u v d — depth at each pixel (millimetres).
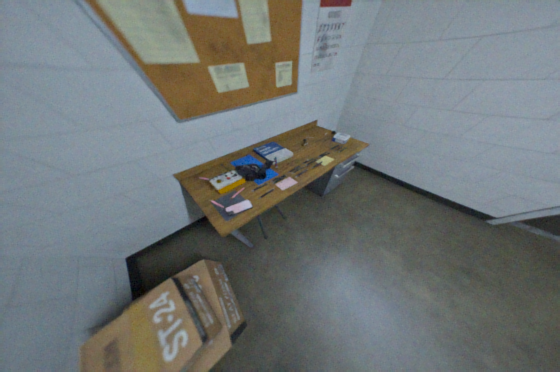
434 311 1104
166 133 826
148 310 717
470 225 1542
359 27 1184
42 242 867
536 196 1272
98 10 528
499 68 1028
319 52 1090
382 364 955
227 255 1342
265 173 1015
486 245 1414
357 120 1759
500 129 1152
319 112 1559
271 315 1073
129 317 707
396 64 1277
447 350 1002
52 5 506
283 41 880
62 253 962
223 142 1080
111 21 546
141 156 829
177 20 613
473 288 1200
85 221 901
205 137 972
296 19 859
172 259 1332
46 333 756
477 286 1209
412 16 1121
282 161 1184
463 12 1011
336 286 1179
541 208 1303
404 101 1373
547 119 1042
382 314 1081
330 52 1150
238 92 897
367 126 1724
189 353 632
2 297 743
